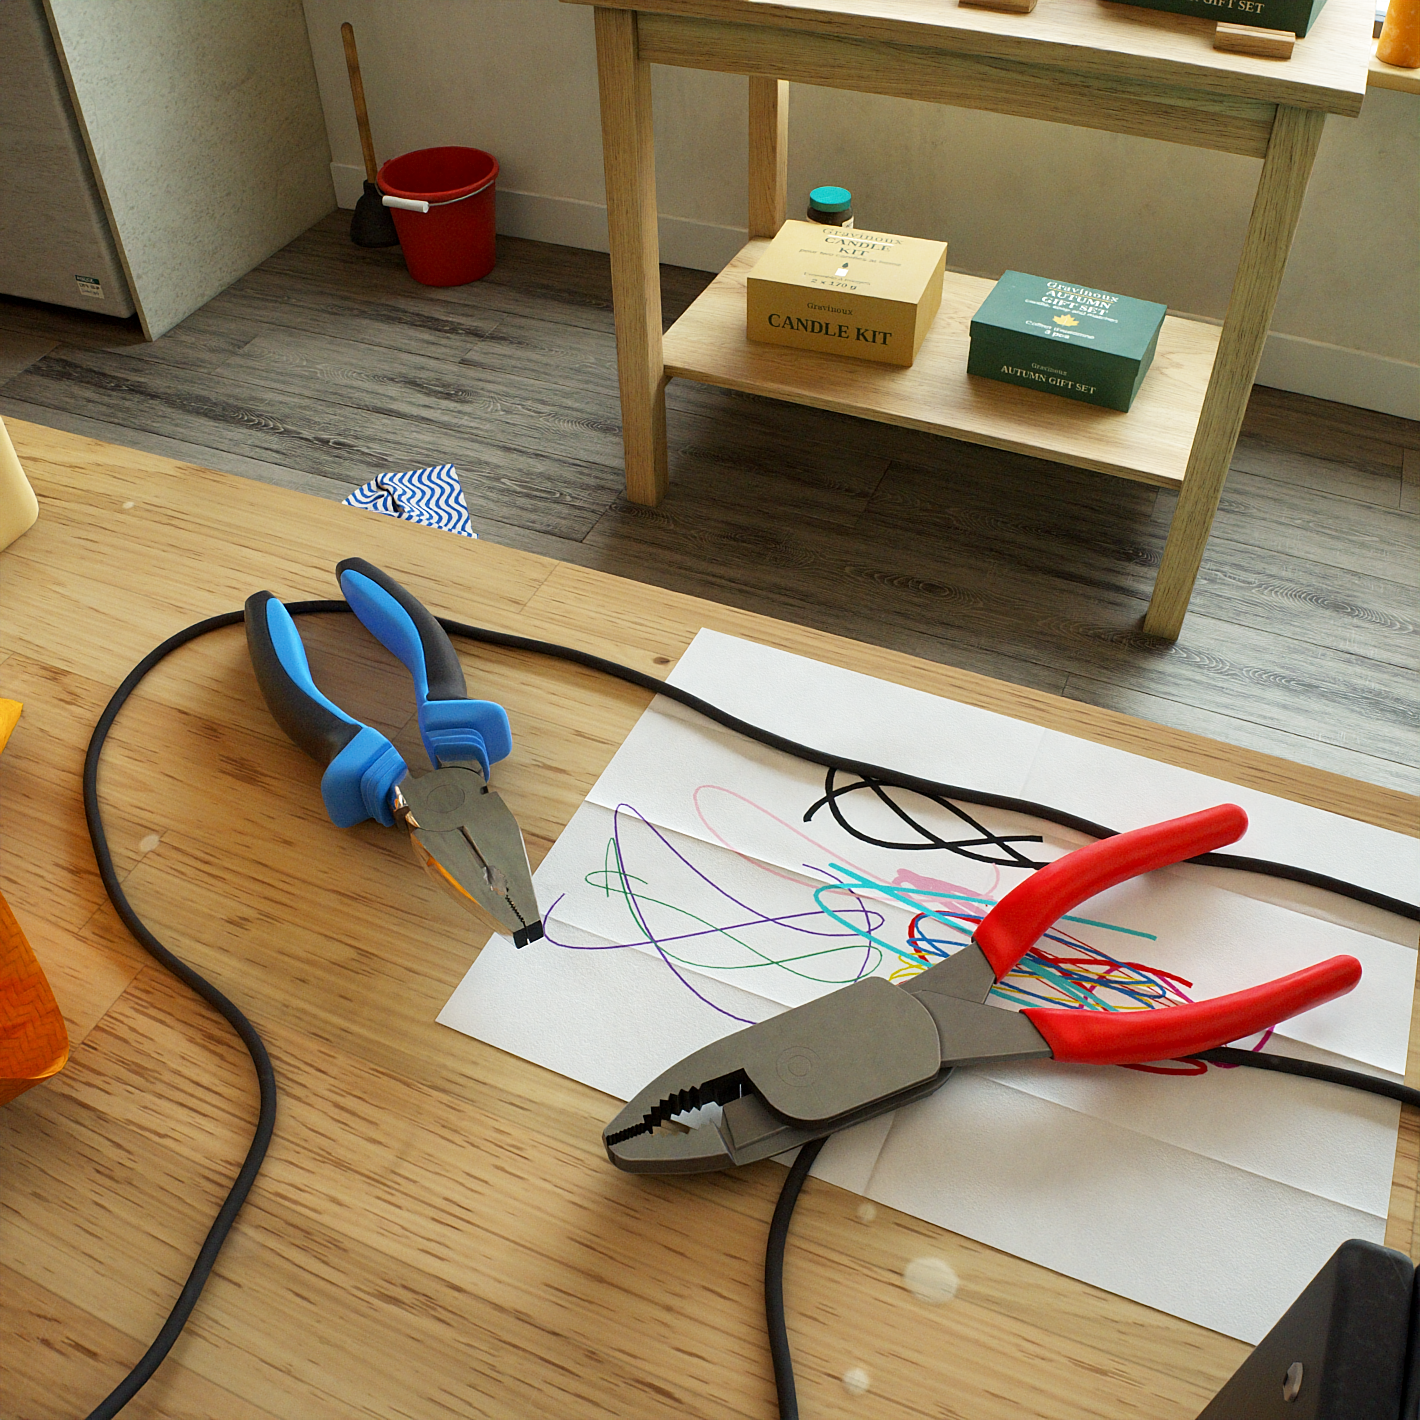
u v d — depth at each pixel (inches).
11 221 92.38
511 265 102.48
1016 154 86.24
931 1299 11.58
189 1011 13.71
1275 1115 12.74
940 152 88.21
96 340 96.00
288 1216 12.15
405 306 98.19
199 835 15.39
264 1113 12.72
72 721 16.73
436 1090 13.08
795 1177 12.25
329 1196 12.29
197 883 14.90
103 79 83.89
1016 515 79.30
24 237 92.98
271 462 84.17
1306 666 69.98
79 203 88.50
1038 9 55.28
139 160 89.01
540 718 16.68
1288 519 78.99
